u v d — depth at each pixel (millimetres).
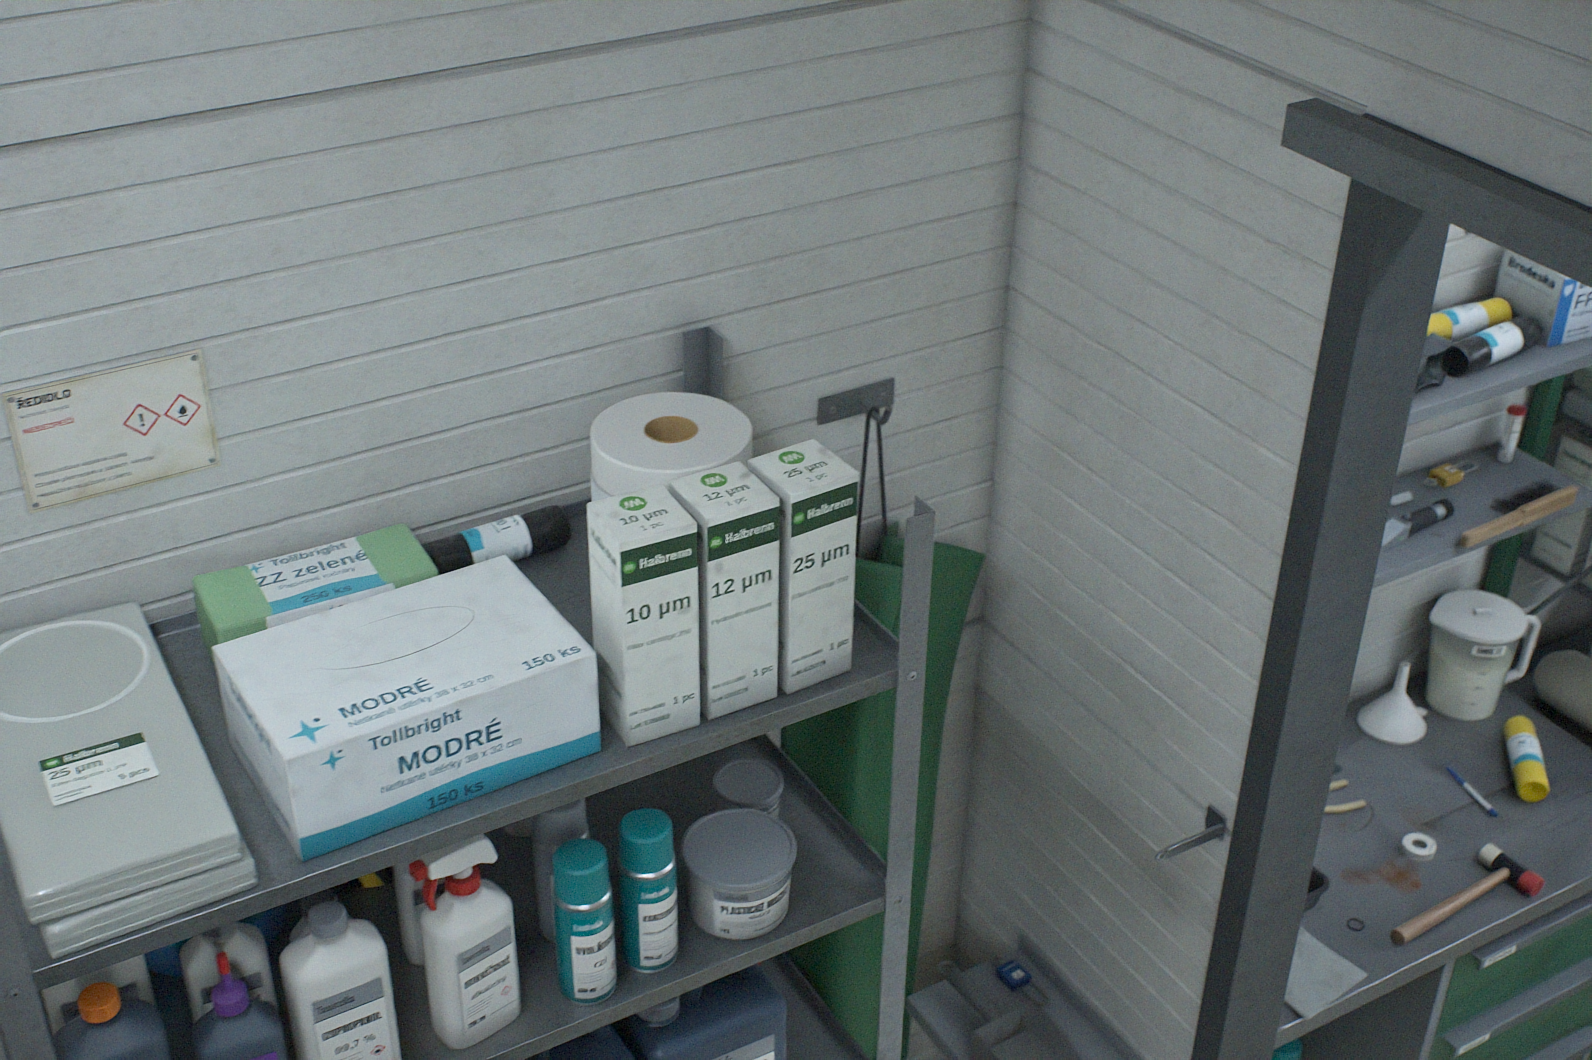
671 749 1992
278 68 1974
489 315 2241
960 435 2725
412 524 2326
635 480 2130
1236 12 2111
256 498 2201
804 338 2500
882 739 2810
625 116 2206
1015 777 2972
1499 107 1836
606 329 2334
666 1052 2281
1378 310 2070
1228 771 2490
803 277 2448
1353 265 2050
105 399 2049
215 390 2113
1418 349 2138
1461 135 1885
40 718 1930
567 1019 2151
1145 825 2692
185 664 2147
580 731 1991
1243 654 2399
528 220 2210
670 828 2126
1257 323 2215
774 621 2043
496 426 2320
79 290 1980
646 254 2311
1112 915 2836
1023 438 2703
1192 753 2549
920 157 2451
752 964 2227
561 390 2343
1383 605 3475
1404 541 3128
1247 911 2528
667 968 2218
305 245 2083
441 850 1997
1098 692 2707
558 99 2153
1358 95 1988
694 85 2235
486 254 2201
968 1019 2972
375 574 2132
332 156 2050
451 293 2202
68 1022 1881
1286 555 2269
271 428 2170
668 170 2270
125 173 1946
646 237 2299
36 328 1976
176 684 2116
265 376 2133
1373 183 1861
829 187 2401
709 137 2277
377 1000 1996
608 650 2003
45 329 1981
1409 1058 3281
